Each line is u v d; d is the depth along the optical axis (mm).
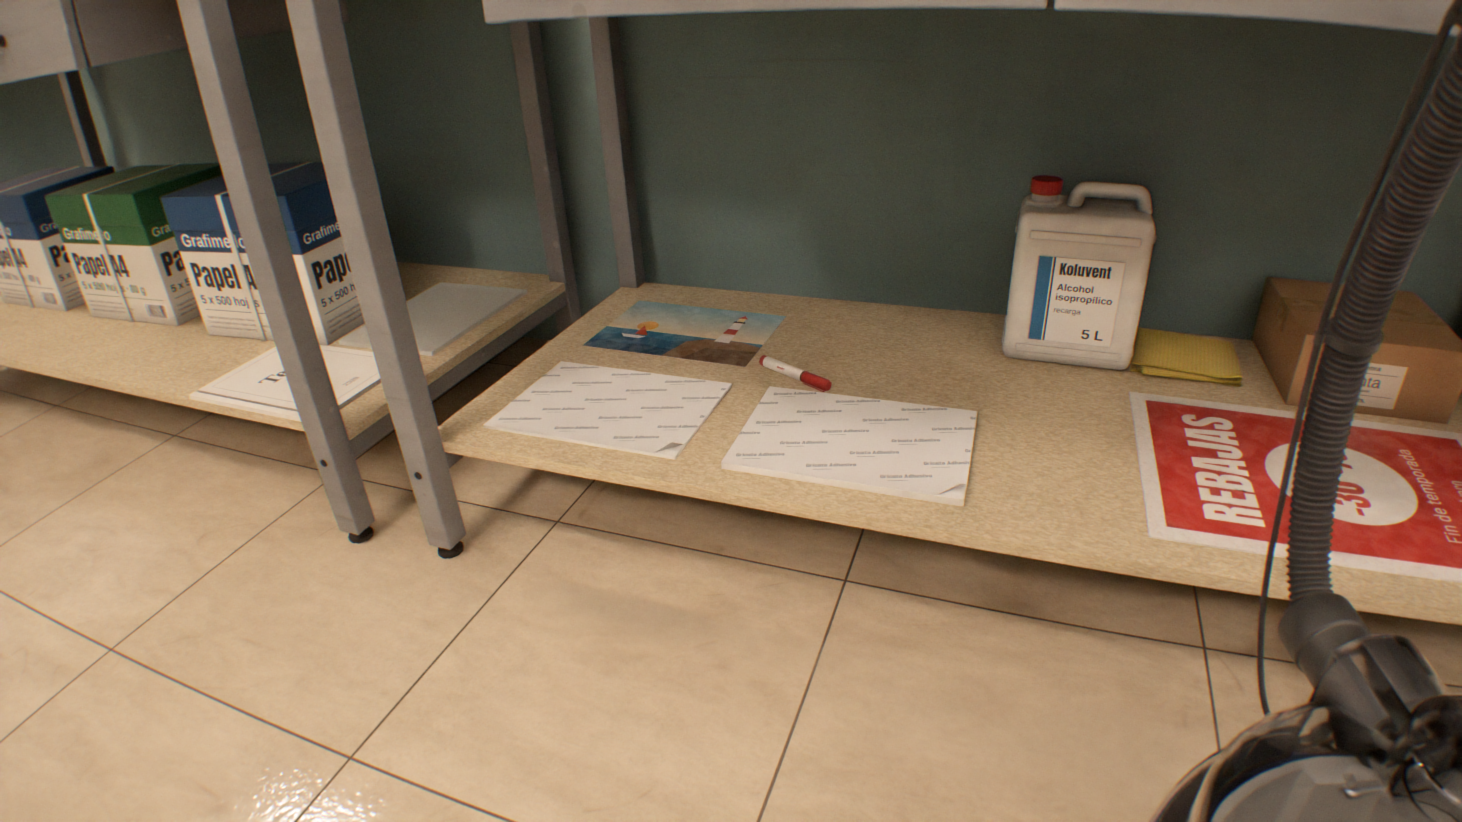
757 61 1360
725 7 642
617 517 1212
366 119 1696
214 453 1428
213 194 1308
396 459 1386
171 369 1340
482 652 978
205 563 1144
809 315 1416
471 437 1090
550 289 1590
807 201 1447
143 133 1964
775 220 1486
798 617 1011
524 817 776
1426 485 880
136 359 1389
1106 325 1145
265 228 945
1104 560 819
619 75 1401
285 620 1035
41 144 3276
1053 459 982
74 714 882
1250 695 856
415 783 812
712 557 1120
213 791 797
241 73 878
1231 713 837
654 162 1515
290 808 782
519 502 1258
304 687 931
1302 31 1061
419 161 1700
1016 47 1212
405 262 1849
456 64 1559
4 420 1585
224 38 848
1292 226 1187
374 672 952
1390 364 994
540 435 1081
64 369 1368
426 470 1060
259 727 876
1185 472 937
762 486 958
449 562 1134
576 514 1223
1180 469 943
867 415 1076
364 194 893
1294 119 1118
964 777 797
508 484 1304
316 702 910
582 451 1046
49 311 1664
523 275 1672
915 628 985
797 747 841
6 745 830
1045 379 1166
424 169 1706
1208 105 1154
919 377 1189
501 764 833
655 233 1586
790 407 1105
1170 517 863
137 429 1522
